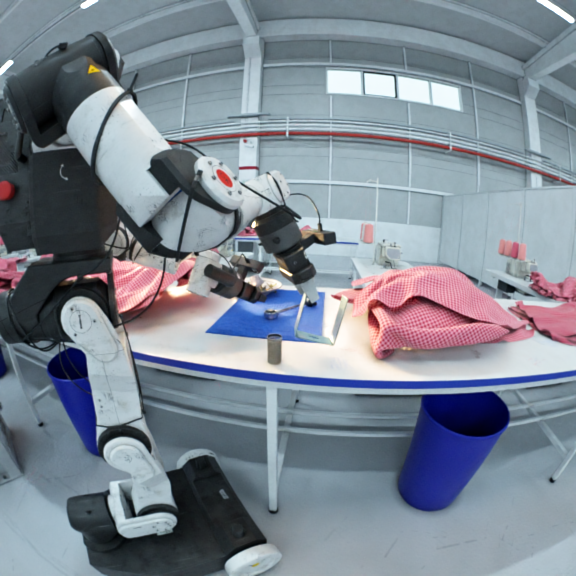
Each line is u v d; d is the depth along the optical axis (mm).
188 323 1012
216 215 312
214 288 785
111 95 222
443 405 1073
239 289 825
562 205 2424
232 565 568
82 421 982
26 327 377
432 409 1072
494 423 858
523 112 5552
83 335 428
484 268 4819
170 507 639
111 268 464
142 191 256
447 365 731
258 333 946
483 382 644
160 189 261
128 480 695
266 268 4865
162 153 256
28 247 344
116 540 542
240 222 389
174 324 995
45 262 397
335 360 787
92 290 456
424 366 736
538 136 5509
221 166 322
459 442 730
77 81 194
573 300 1334
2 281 1174
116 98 222
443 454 777
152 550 562
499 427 805
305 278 585
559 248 2576
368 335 955
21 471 753
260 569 639
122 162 241
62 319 401
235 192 320
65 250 386
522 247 1892
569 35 2064
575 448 679
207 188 283
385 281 969
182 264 1043
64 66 181
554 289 1469
